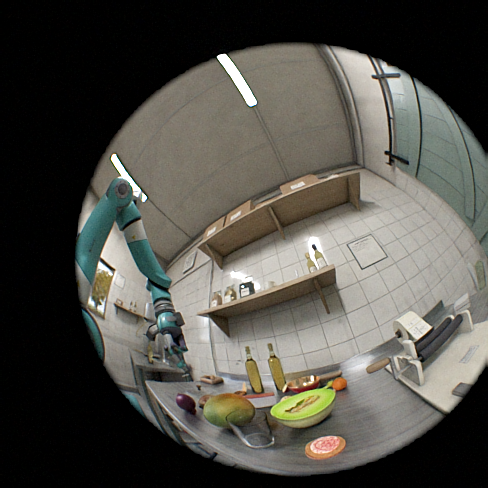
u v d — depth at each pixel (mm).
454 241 482
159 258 1760
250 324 791
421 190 681
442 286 449
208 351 749
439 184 416
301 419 108
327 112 796
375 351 456
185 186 1124
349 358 488
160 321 137
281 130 976
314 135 1089
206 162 1015
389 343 447
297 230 1091
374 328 550
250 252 1143
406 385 113
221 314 759
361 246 821
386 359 172
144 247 153
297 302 779
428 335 191
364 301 647
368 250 788
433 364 101
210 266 1268
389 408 75
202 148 841
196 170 1034
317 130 1029
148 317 651
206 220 1694
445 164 246
